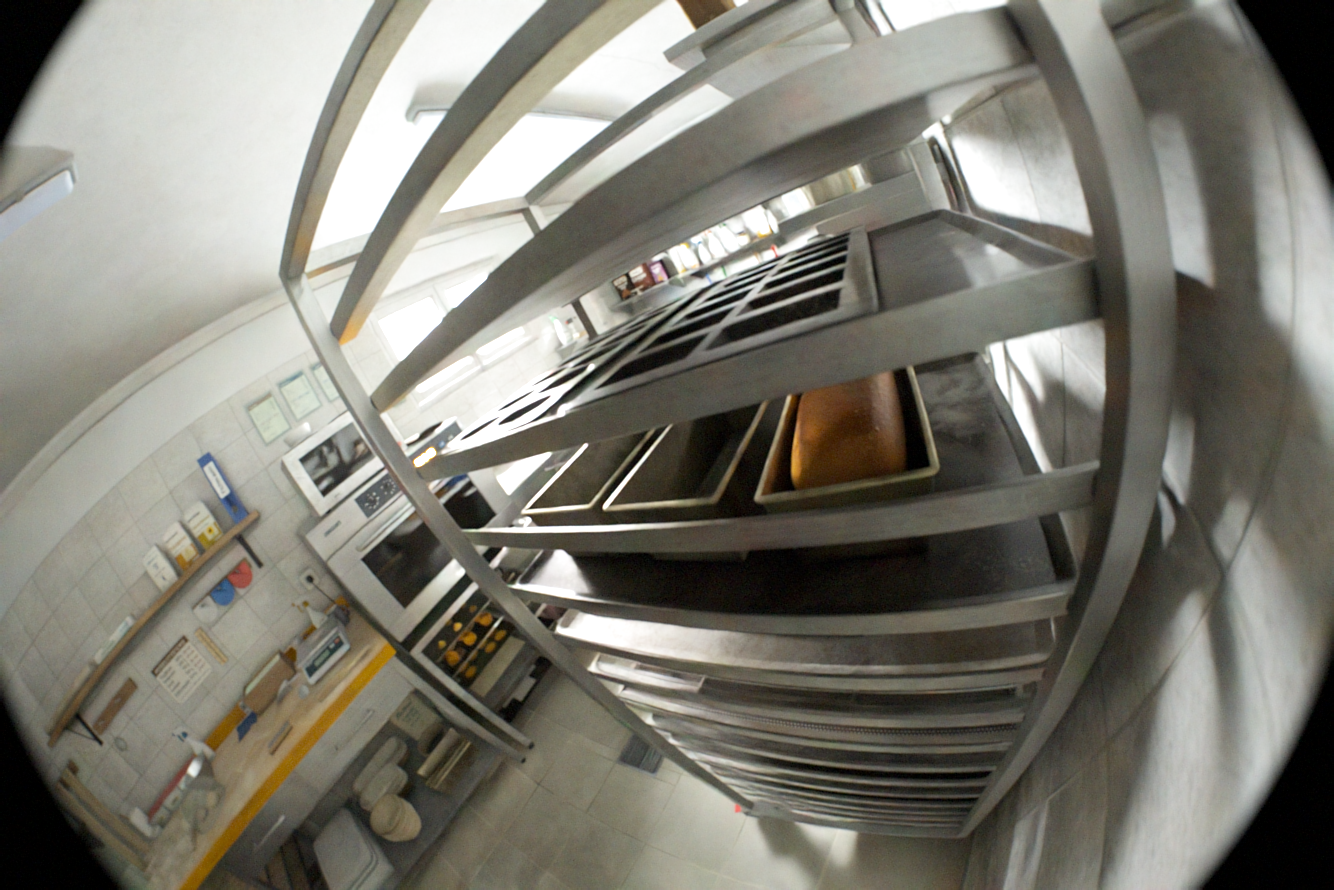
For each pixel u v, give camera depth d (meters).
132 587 0.678
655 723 0.628
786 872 0.682
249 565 1.213
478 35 0.863
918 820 0.540
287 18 0.357
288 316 1.567
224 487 1.052
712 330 0.263
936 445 0.362
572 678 0.536
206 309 1.087
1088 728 0.147
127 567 0.681
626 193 0.161
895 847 0.608
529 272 0.207
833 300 0.212
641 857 0.875
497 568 2.160
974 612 0.192
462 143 0.178
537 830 1.061
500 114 0.169
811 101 0.111
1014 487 0.147
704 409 0.205
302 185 0.223
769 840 0.801
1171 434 0.095
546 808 1.154
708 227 0.512
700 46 0.447
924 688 0.251
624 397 0.224
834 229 0.542
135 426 0.833
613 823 1.030
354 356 1.868
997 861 0.237
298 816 0.597
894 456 0.259
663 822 0.983
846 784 0.499
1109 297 0.084
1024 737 0.204
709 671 0.373
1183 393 0.082
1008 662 0.218
